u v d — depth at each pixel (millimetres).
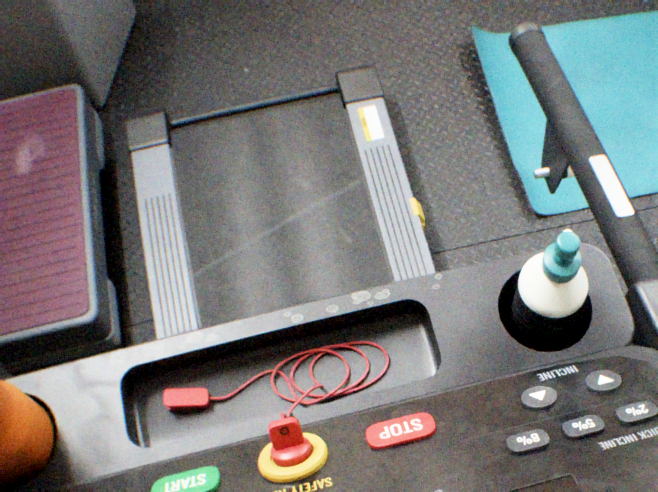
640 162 2055
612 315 704
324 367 703
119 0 1974
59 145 1731
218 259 1732
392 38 2137
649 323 703
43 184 1698
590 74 2136
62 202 1686
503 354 685
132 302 1837
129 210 1913
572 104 820
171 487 572
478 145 2041
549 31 2175
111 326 1703
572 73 2130
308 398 693
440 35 2151
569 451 560
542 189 1998
